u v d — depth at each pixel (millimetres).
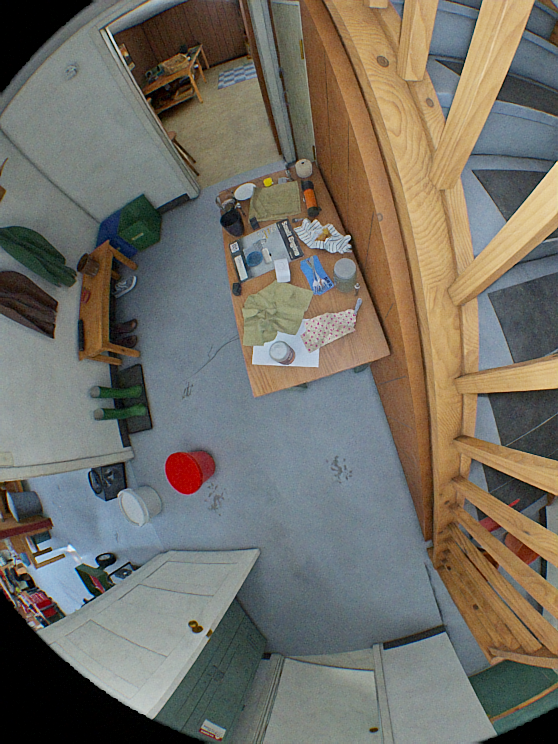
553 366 227
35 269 801
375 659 984
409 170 357
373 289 902
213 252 1872
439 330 480
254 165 2066
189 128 2313
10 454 424
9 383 560
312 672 970
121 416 1458
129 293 1824
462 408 572
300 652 1155
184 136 2273
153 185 1629
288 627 1246
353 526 1475
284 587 1356
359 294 938
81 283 1372
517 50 268
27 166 496
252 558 1279
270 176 1065
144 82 1833
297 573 1389
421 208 386
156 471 1533
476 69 141
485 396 733
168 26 1304
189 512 1475
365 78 287
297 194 1033
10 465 395
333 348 900
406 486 1528
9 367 579
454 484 669
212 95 2522
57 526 1265
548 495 1281
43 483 1385
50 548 1101
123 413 1466
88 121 687
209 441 1591
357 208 736
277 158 2077
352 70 414
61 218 1069
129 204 1634
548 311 590
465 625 1194
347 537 1457
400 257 641
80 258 1235
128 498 1259
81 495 1424
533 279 609
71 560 1156
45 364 907
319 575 1387
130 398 1639
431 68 313
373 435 1601
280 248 975
